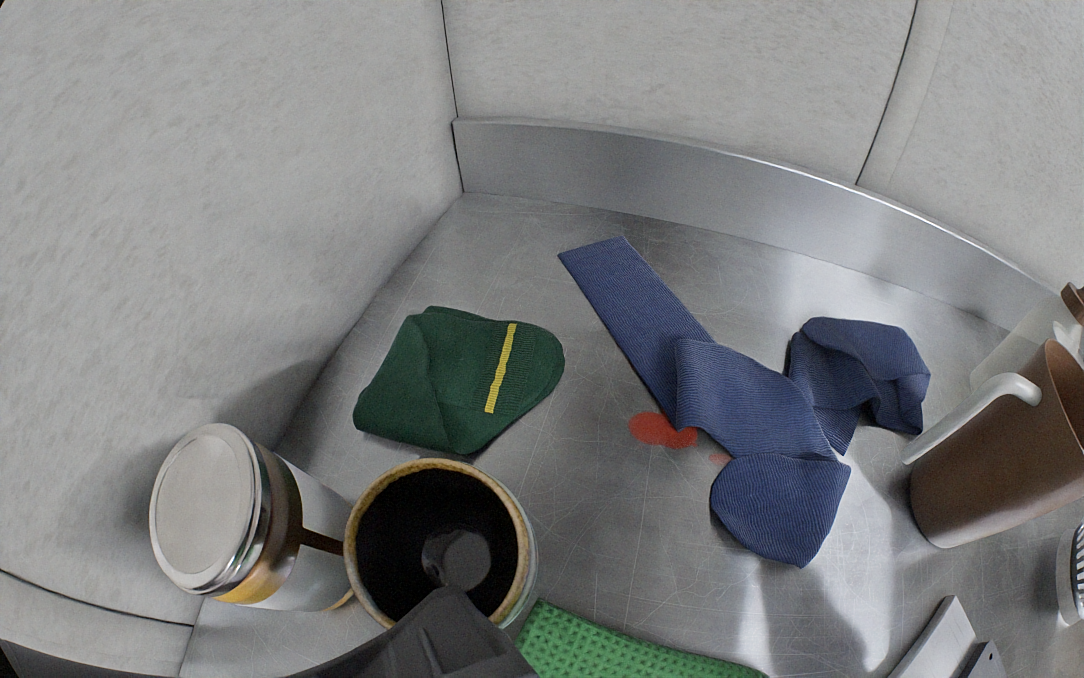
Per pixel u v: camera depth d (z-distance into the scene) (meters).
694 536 0.202
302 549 0.125
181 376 0.153
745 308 0.324
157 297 0.130
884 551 0.172
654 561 0.193
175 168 0.122
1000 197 0.219
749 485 0.216
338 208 0.271
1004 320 0.293
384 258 0.350
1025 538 0.129
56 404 0.064
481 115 0.396
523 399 0.262
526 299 0.333
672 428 0.250
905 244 0.310
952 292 0.316
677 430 0.240
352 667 0.072
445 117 0.381
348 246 0.295
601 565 0.194
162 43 0.080
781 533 0.191
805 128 0.295
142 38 0.067
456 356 0.282
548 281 0.347
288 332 0.245
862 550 0.177
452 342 0.289
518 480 0.230
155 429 0.132
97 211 0.080
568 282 0.346
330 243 0.272
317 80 0.201
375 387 0.253
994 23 0.105
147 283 0.122
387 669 0.078
